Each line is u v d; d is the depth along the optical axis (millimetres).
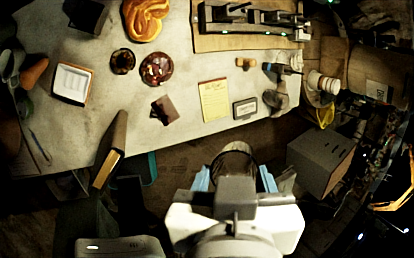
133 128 490
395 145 7198
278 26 543
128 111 467
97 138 437
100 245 314
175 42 470
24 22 185
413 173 3946
